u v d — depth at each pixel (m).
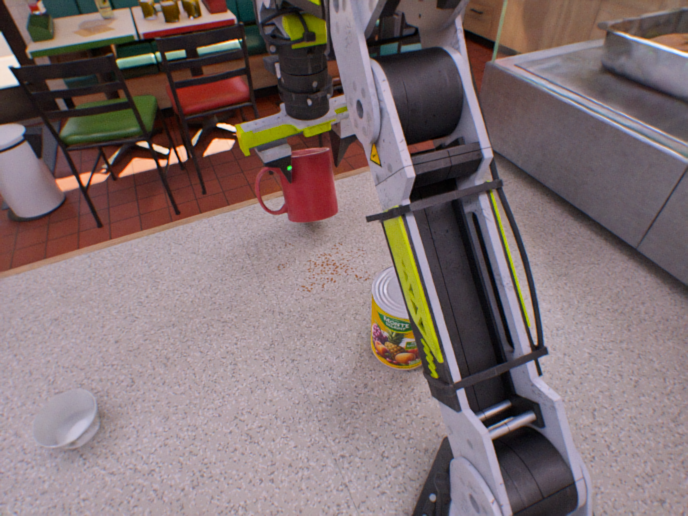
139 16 2.256
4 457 0.411
